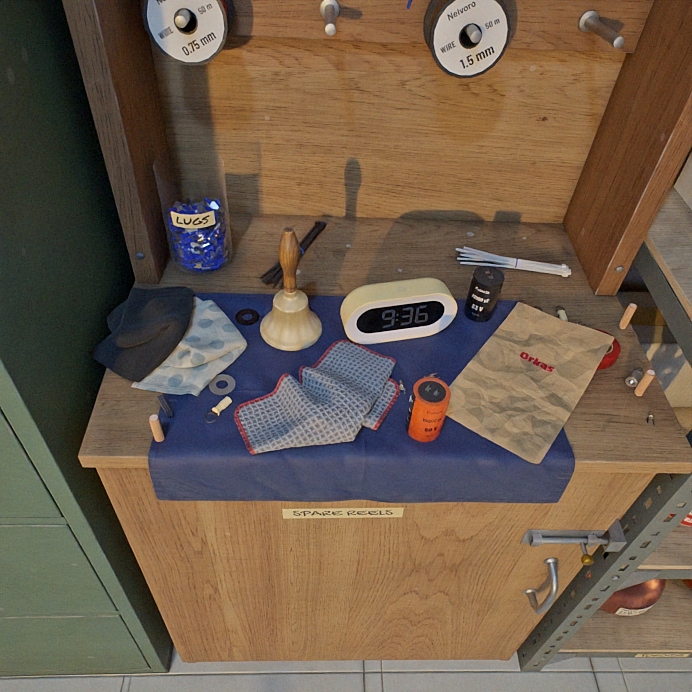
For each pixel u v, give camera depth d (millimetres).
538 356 805
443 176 951
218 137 895
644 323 1067
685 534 993
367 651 1212
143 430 695
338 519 813
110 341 785
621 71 836
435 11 736
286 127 886
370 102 862
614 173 848
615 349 799
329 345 800
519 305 860
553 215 1009
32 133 610
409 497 728
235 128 886
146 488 743
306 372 739
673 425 742
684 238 865
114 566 894
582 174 948
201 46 710
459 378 770
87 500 778
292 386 713
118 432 691
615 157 846
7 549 828
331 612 1056
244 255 919
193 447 679
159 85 839
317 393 723
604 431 730
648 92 767
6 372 568
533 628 1197
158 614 1166
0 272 552
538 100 867
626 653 1268
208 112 868
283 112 870
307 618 1074
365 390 727
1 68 549
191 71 826
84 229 749
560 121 890
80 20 611
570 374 782
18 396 593
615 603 1250
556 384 774
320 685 1288
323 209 990
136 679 1278
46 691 1256
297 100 858
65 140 689
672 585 1349
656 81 750
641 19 775
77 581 910
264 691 1275
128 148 713
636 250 839
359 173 943
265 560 899
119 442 682
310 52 811
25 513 759
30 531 793
